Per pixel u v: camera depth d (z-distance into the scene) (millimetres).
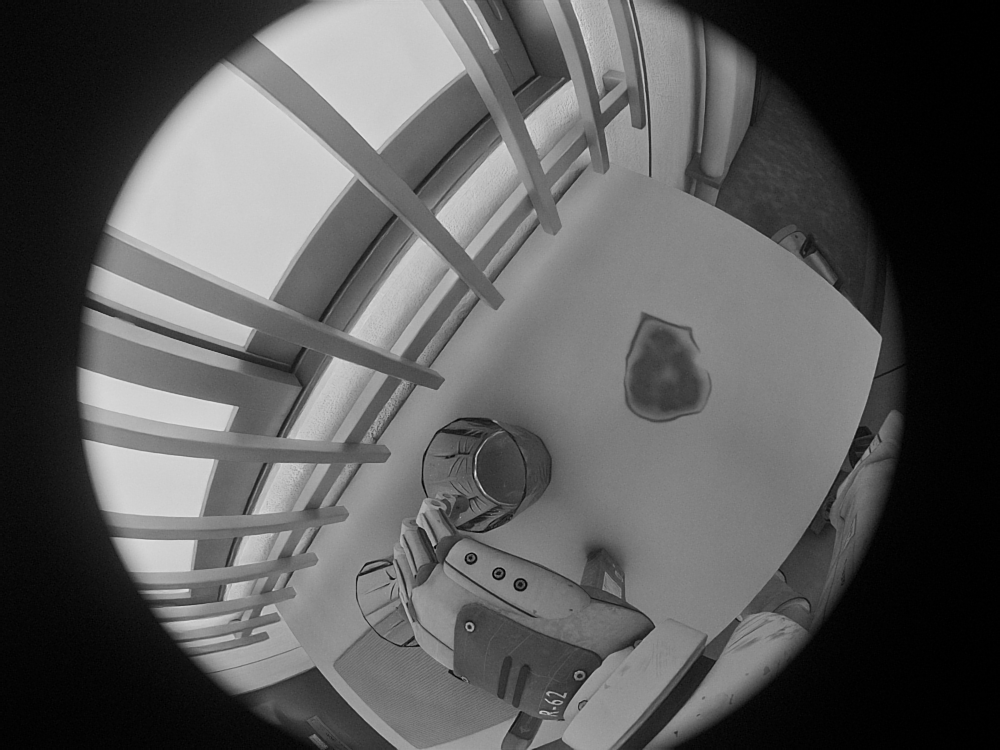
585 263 327
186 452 140
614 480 271
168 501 214
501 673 57
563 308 326
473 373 350
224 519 202
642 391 277
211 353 211
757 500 213
